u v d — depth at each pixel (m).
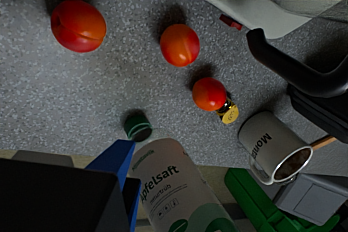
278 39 0.383
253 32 0.241
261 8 0.280
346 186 1.491
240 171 2.424
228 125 0.461
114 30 0.270
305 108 0.436
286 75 0.213
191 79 0.357
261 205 2.215
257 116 0.467
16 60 0.247
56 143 0.325
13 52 0.242
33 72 0.261
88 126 0.330
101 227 0.063
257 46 0.236
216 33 0.329
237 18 0.276
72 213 0.061
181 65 0.284
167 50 0.273
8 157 1.394
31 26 0.235
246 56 0.376
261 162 0.447
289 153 0.411
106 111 0.328
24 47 0.243
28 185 0.068
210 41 0.332
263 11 0.284
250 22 0.285
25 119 0.287
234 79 0.395
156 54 0.309
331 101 0.400
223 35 0.335
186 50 0.271
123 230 0.079
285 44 0.397
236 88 0.409
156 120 0.376
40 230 0.058
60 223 0.060
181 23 0.299
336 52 0.468
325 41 0.435
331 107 0.400
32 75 0.262
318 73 0.198
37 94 0.276
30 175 0.070
